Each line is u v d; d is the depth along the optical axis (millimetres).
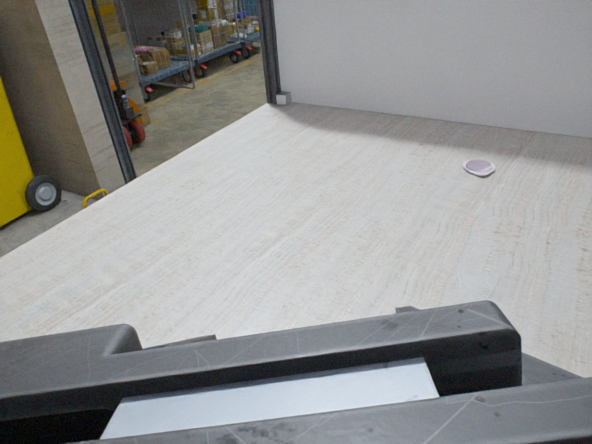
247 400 55
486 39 863
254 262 617
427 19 899
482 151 846
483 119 943
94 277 616
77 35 2151
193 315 540
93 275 620
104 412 65
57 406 61
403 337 57
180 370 59
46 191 2442
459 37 885
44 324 546
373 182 778
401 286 554
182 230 698
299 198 752
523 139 876
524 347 463
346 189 765
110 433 54
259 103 3754
